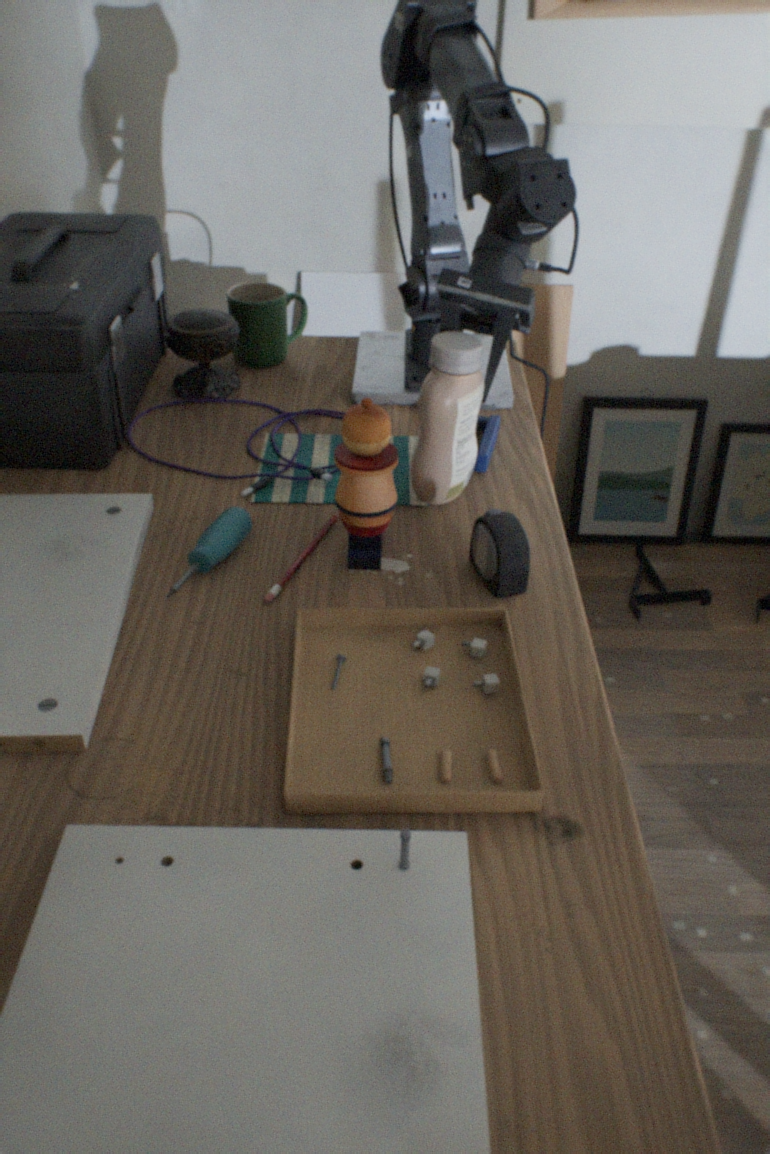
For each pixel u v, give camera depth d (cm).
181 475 111.5
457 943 61.6
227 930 62.0
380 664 85.1
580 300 211.1
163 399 127.1
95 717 79.7
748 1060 135.5
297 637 85.1
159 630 88.9
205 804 72.6
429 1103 53.6
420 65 117.1
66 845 67.1
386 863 66.4
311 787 73.6
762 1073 134.1
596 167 195.1
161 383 131.0
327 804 71.3
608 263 206.3
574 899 66.5
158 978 59.2
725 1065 134.9
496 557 91.5
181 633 88.6
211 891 64.3
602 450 228.4
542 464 115.2
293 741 77.3
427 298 123.9
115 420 112.1
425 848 67.5
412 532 102.8
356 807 71.6
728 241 203.5
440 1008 58.0
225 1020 57.2
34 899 65.7
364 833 68.4
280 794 73.5
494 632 89.0
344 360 138.3
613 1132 54.3
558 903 66.2
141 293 120.8
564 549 100.8
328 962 60.3
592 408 223.2
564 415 227.1
